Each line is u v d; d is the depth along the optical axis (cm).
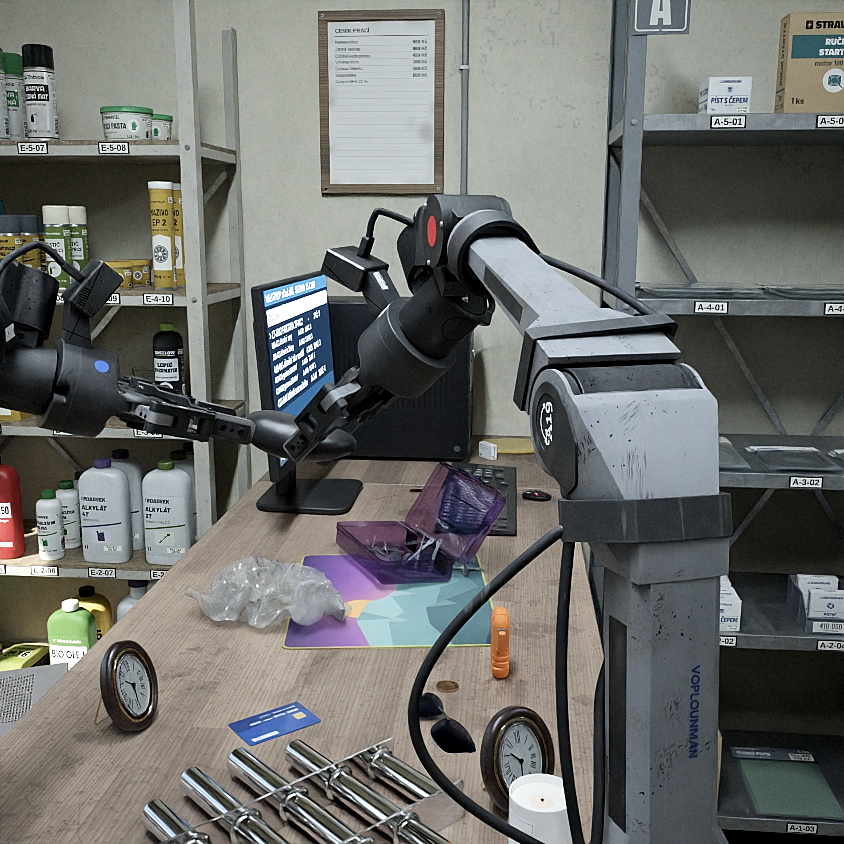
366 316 210.5
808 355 234.1
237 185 233.9
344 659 118.8
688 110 225.4
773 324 233.4
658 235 231.6
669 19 183.4
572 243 233.9
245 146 236.4
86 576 225.5
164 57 233.9
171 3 231.2
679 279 233.3
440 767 95.3
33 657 242.5
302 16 229.1
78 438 255.8
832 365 234.0
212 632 126.5
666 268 233.0
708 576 47.3
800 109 186.5
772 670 251.0
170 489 220.8
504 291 62.3
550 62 226.0
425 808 83.6
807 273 230.3
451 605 135.1
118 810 88.3
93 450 256.1
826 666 249.4
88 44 235.0
